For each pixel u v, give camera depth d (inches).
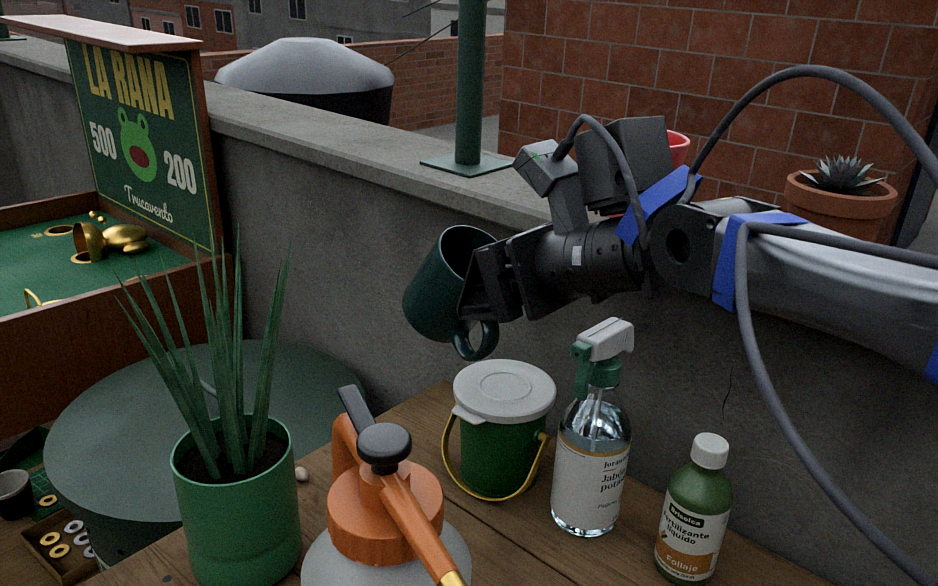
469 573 20.19
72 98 67.71
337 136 44.95
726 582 28.20
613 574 28.34
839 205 25.38
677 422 32.22
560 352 35.70
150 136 55.09
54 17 57.59
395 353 45.44
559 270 22.33
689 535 26.62
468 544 29.50
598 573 28.36
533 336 36.63
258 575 26.00
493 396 30.85
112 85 56.75
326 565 19.22
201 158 50.71
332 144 42.98
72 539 60.99
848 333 13.94
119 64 54.71
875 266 13.77
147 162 56.96
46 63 67.75
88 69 58.87
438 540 16.64
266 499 24.86
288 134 44.91
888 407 25.69
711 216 16.86
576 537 30.10
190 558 26.35
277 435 27.48
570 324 34.64
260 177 49.45
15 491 61.32
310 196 46.17
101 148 62.37
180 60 48.28
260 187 49.89
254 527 24.98
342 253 45.85
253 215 51.87
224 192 53.67
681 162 30.77
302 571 20.03
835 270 14.02
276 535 25.86
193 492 24.01
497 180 37.25
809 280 14.52
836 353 26.34
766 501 30.41
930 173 12.20
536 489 32.76
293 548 27.11
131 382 44.32
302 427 40.72
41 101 73.65
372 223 42.67
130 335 49.64
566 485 29.21
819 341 26.62
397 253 41.99
